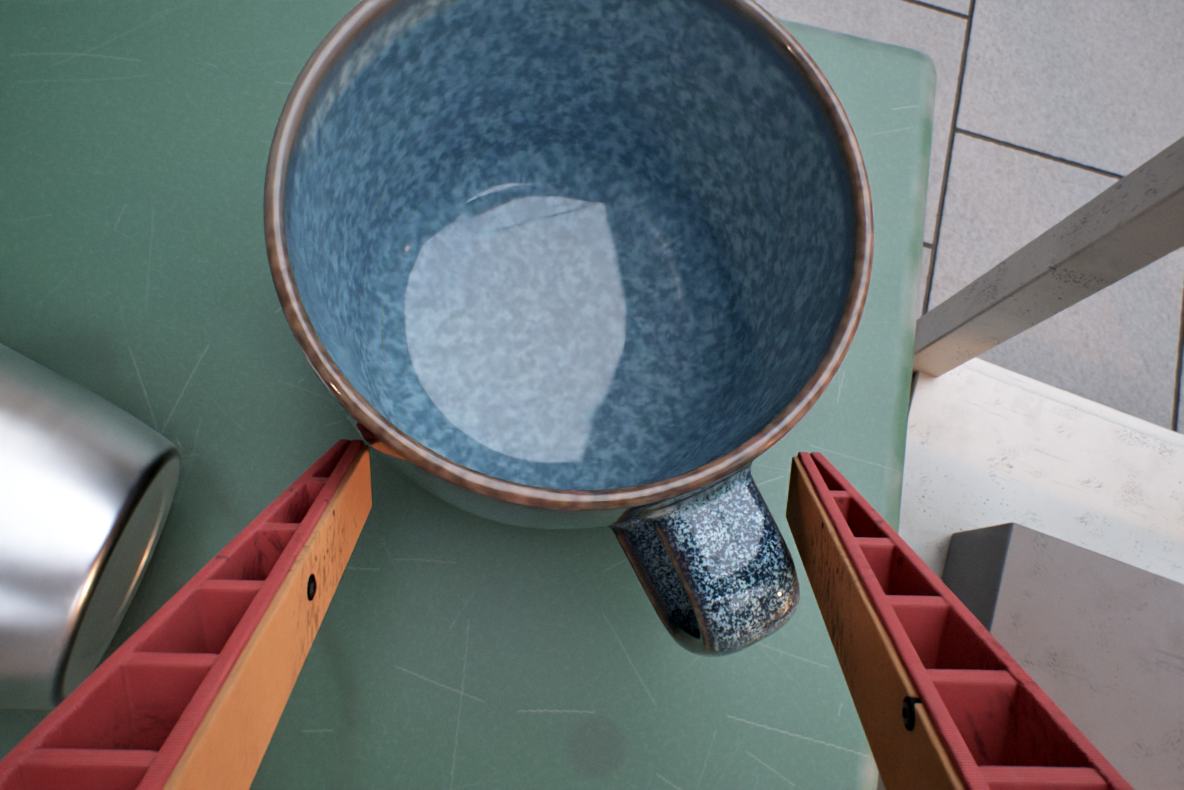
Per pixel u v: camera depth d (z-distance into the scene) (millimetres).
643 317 224
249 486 212
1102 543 867
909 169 251
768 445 145
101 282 218
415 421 207
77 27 231
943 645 125
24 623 153
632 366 221
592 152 219
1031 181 1118
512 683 209
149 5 234
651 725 211
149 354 215
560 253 225
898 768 110
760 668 217
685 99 192
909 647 114
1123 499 880
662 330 223
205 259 222
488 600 213
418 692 206
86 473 161
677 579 187
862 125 252
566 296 224
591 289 225
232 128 230
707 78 183
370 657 207
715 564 152
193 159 227
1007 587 741
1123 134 1149
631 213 226
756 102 178
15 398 162
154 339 216
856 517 151
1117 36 1181
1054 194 1118
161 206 223
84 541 156
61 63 228
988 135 1125
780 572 154
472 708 207
